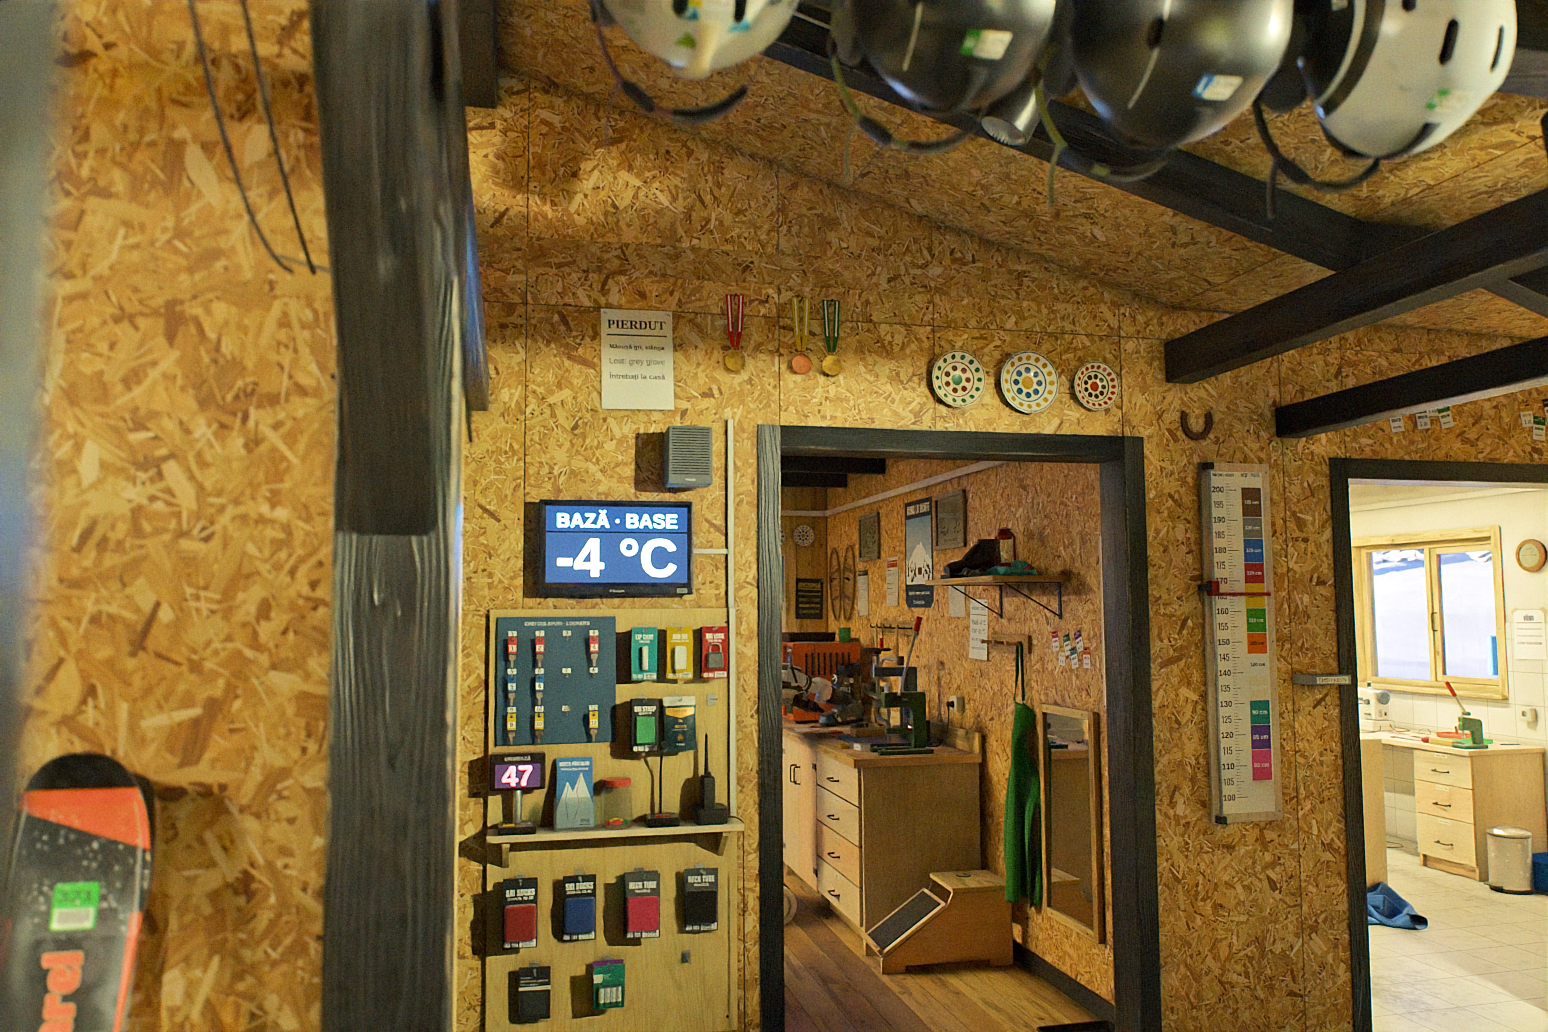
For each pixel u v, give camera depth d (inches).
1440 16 42.63
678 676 122.49
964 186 126.08
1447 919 220.86
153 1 47.60
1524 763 255.67
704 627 122.99
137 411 46.19
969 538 221.31
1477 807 251.77
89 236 46.29
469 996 117.53
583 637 122.27
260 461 47.14
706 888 122.22
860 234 134.49
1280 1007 139.23
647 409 126.86
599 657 122.49
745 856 125.38
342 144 34.59
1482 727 257.11
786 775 261.15
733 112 122.83
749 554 128.24
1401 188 104.25
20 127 5.86
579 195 127.02
